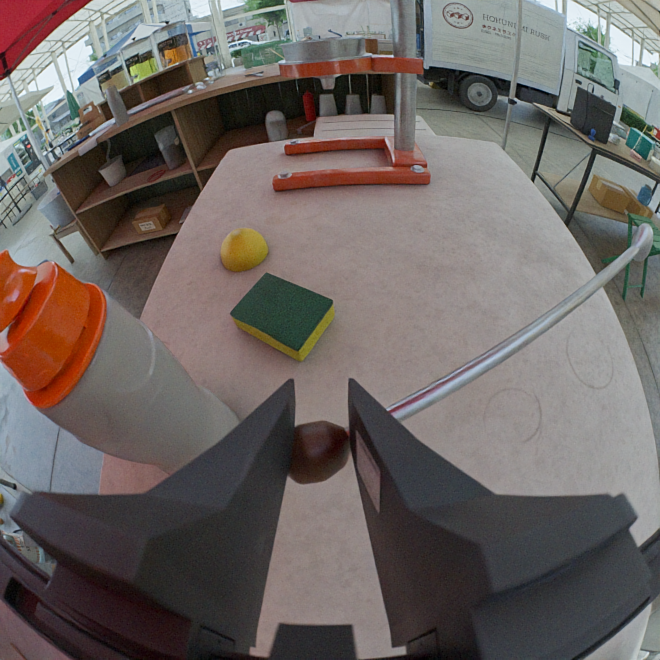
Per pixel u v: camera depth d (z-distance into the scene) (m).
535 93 2.341
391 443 0.061
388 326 0.280
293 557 0.180
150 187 1.851
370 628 0.141
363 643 0.133
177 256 0.370
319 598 0.159
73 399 0.084
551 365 0.238
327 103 1.436
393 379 0.252
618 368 0.222
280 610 0.154
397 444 0.061
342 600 0.157
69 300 0.082
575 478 0.178
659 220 1.304
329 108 1.465
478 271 0.307
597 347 0.239
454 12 1.674
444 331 0.271
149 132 1.465
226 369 0.271
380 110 1.462
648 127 2.374
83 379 0.086
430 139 0.508
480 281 0.300
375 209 0.378
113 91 0.805
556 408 0.216
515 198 0.384
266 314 0.271
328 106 1.453
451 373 0.098
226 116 1.471
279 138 1.335
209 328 0.299
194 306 0.317
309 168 0.459
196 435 0.163
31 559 0.414
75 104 4.702
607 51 1.226
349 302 0.299
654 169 0.811
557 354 0.243
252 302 0.280
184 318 0.310
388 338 0.273
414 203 0.381
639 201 1.202
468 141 0.506
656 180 0.842
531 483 0.186
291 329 0.259
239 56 8.418
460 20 1.752
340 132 0.869
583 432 0.198
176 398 0.139
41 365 0.072
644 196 1.130
